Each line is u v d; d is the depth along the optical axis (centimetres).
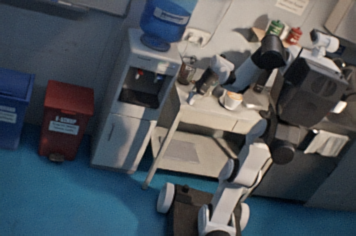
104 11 236.9
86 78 266.6
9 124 240.2
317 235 298.4
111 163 268.6
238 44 267.6
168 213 255.0
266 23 260.4
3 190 228.0
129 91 244.9
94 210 242.9
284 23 258.5
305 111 174.0
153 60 224.1
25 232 211.8
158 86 249.8
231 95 242.2
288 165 281.6
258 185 290.3
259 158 208.6
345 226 319.7
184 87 245.8
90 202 246.7
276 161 182.8
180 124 304.1
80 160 272.4
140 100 241.5
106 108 252.9
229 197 226.2
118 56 250.6
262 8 253.0
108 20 243.0
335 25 255.0
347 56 286.9
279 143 180.7
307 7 256.8
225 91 261.5
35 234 213.4
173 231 231.1
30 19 234.0
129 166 272.8
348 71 181.7
